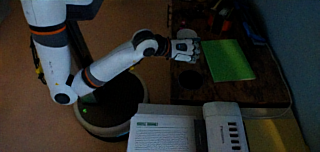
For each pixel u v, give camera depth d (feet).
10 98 4.936
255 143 1.784
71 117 4.560
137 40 1.580
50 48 1.436
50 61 1.510
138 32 1.625
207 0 3.430
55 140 4.176
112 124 3.540
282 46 2.343
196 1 3.398
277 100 2.026
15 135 4.231
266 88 2.137
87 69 1.734
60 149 4.041
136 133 1.878
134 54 1.616
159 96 4.904
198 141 1.722
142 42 1.548
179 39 1.929
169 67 5.550
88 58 3.352
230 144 1.568
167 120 1.961
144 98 3.893
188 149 1.763
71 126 4.405
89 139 4.197
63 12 1.376
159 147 1.782
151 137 1.848
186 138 1.832
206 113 1.820
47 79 1.642
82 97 3.611
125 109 3.741
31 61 5.863
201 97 2.084
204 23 2.965
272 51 2.595
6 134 4.238
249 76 2.217
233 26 2.907
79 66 2.852
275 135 1.822
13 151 3.970
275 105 2.128
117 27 6.869
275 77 2.238
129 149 1.776
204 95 2.100
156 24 6.931
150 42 1.555
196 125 1.825
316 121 1.665
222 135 1.622
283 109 2.020
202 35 2.774
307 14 1.834
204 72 2.315
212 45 2.581
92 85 1.754
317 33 1.691
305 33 1.883
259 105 2.146
